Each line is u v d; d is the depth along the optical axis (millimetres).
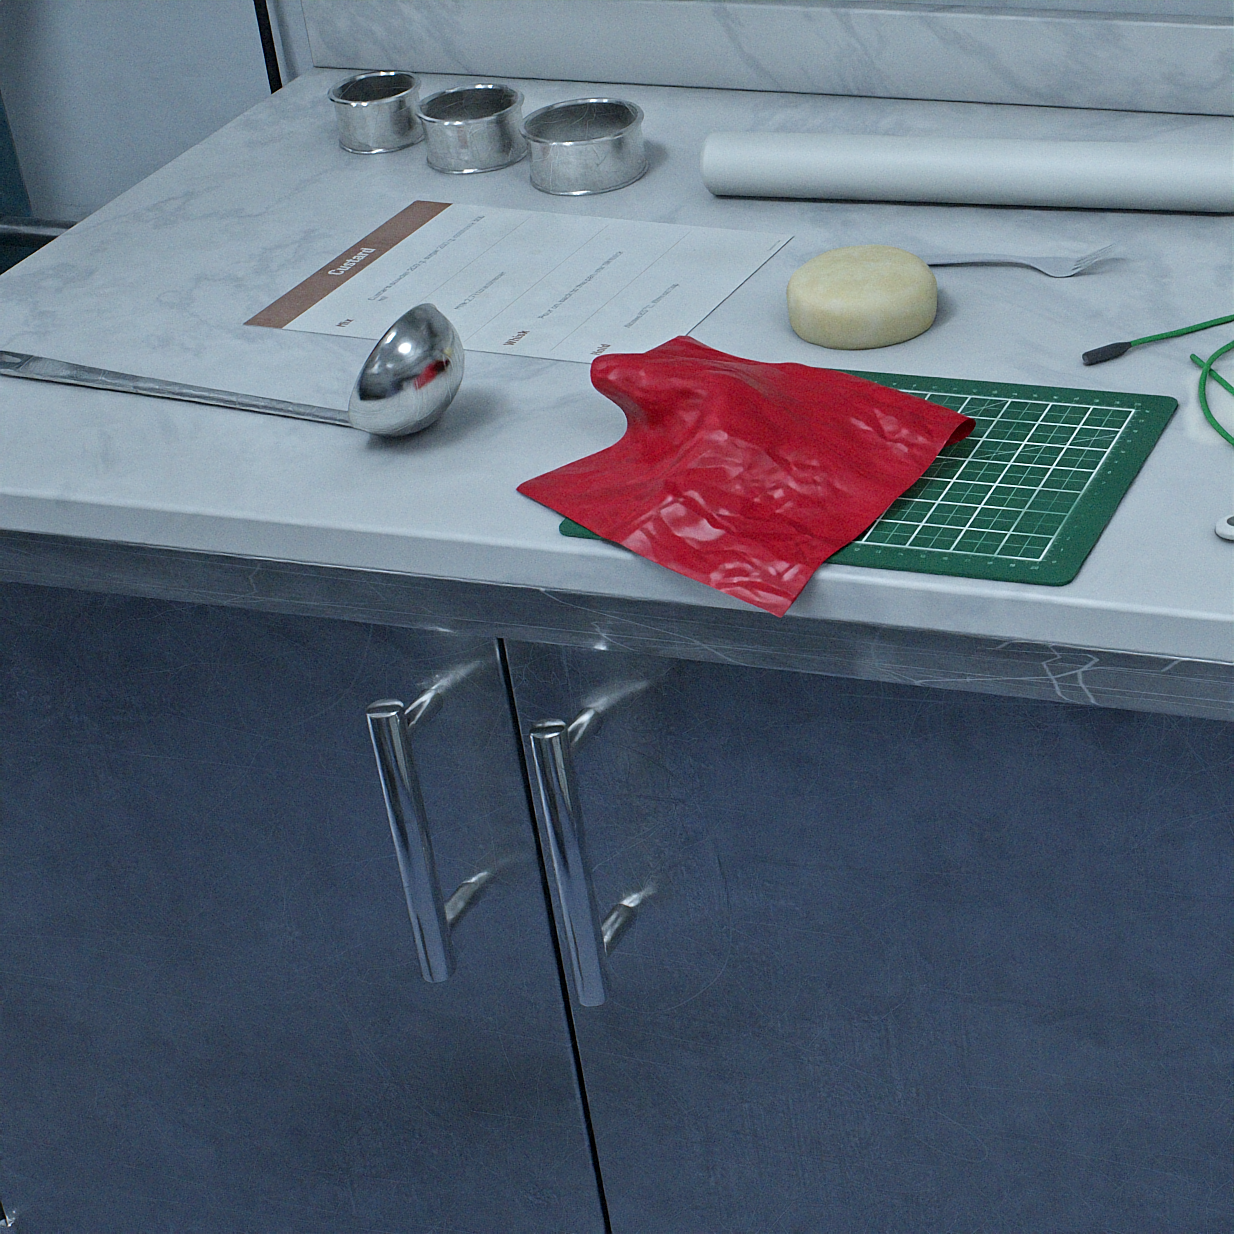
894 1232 1800
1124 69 2107
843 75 2177
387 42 2282
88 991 1916
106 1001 1916
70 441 1737
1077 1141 1720
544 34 2236
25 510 1689
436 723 1715
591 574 1588
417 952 1726
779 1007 1740
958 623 1531
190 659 1749
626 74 2232
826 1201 1805
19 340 1873
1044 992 1674
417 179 2085
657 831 1703
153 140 2428
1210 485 1605
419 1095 1869
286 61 2352
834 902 1689
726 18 2183
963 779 1618
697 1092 1794
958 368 1756
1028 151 1951
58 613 1764
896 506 1598
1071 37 2108
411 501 1643
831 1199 1803
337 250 1976
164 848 1832
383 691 1715
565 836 1647
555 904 1755
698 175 2060
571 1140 1847
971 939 1671
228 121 2397
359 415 1676
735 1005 1750
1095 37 2102
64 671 1785
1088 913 1637
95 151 2451
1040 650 1531
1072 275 1868
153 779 1806
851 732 1626
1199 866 1598
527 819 1730
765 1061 1765
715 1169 1821
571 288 1894
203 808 1805
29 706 1808
